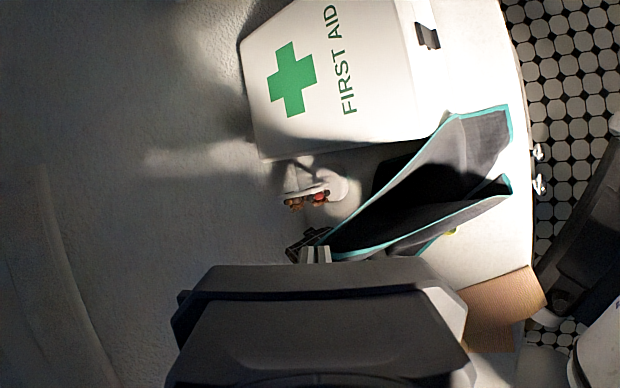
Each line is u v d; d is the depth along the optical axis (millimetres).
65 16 242
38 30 220
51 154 245
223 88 415
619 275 438
